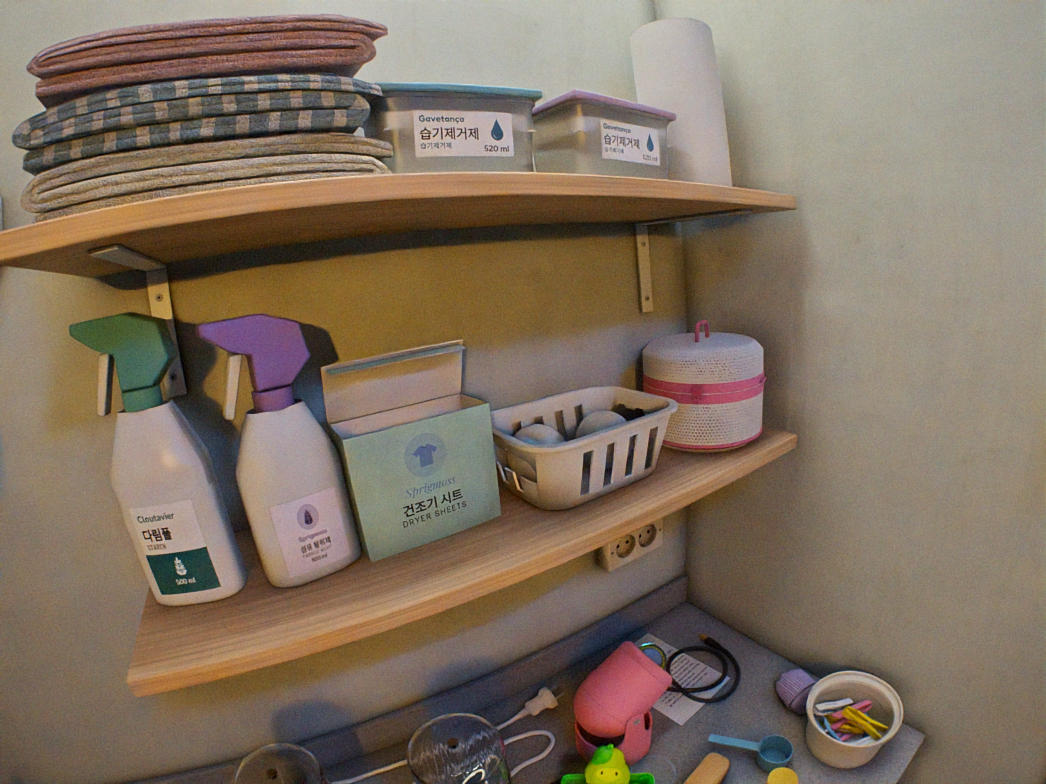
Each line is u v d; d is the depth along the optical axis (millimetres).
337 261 498
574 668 740
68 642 375
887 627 516
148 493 317
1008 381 366
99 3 308
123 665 411
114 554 406
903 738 454
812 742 486
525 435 523
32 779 332
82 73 217
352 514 417
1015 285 344
